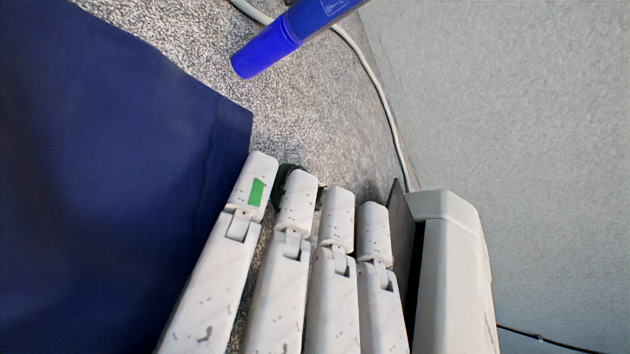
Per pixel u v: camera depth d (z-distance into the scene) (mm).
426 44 326
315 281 85
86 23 83
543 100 306
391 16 325
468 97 339
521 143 343
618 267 383
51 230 55
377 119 312
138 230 79
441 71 336
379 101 331
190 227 96
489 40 296
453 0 290
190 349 53
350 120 245
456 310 172
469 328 166
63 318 53
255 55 122
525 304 506
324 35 232
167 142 92
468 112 350
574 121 305
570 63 278
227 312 61
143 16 101
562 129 315
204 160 108
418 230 252
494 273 494
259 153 100
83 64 80
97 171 73
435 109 367
